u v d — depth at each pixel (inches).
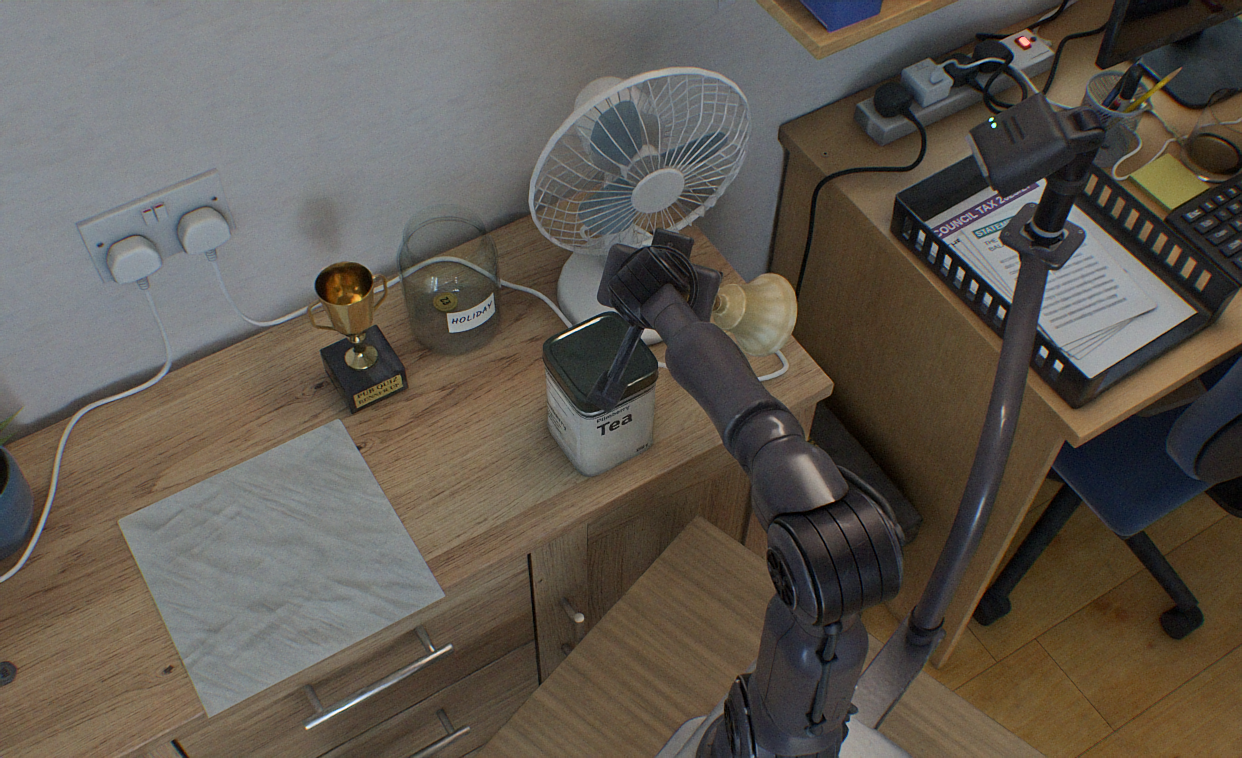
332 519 55.15
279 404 58.42
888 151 70.86
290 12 49.73
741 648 57.51
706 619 58.26
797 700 36.56
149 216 52.62
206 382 59.04
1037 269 46.75
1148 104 72.93
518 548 54.61
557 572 59.20
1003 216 67.75
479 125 59.61
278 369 59.48
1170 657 86.20
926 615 48.25
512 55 57.53
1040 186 69.23
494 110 59.42
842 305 75.41
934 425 72.46
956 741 55.25
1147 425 75.45
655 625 58.07
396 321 61.07
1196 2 68.67
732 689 42.53
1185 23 69.55
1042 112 42.61
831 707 37.09
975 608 86.75
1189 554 90.48
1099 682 85.19
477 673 62.61
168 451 57.00
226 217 55.05
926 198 67.54
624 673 56.80
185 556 54.13
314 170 56.24
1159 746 82.82
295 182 56.16
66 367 56.81
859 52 71.04
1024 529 91.45
